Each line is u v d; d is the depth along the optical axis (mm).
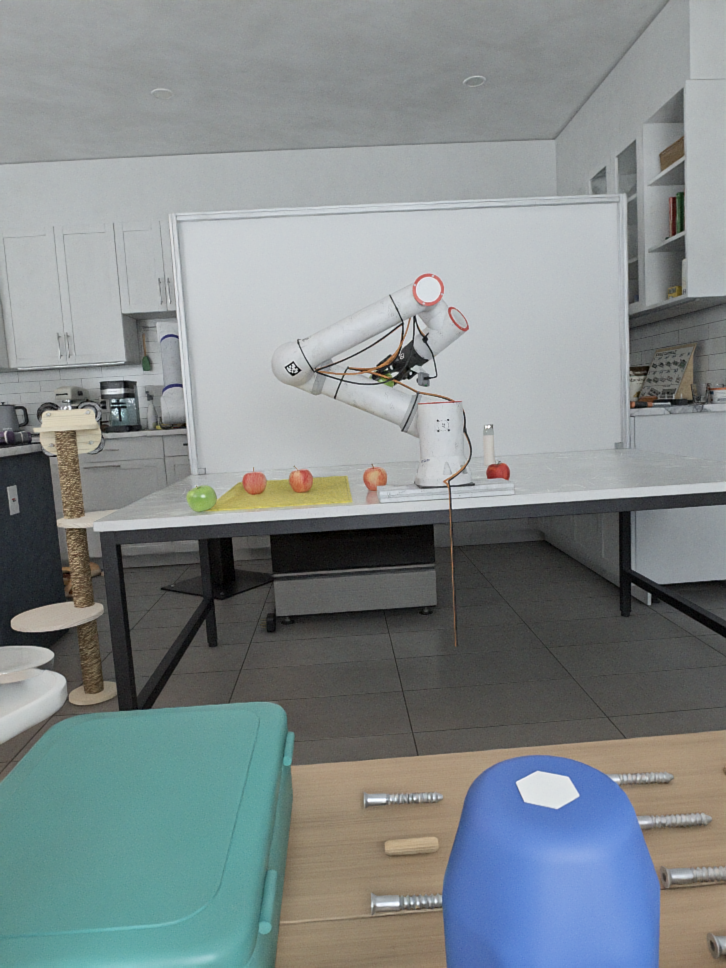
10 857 288
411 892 345
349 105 3862
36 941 241
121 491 4414
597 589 3425
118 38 3025
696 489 1741
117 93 3544
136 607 3581
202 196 4488
